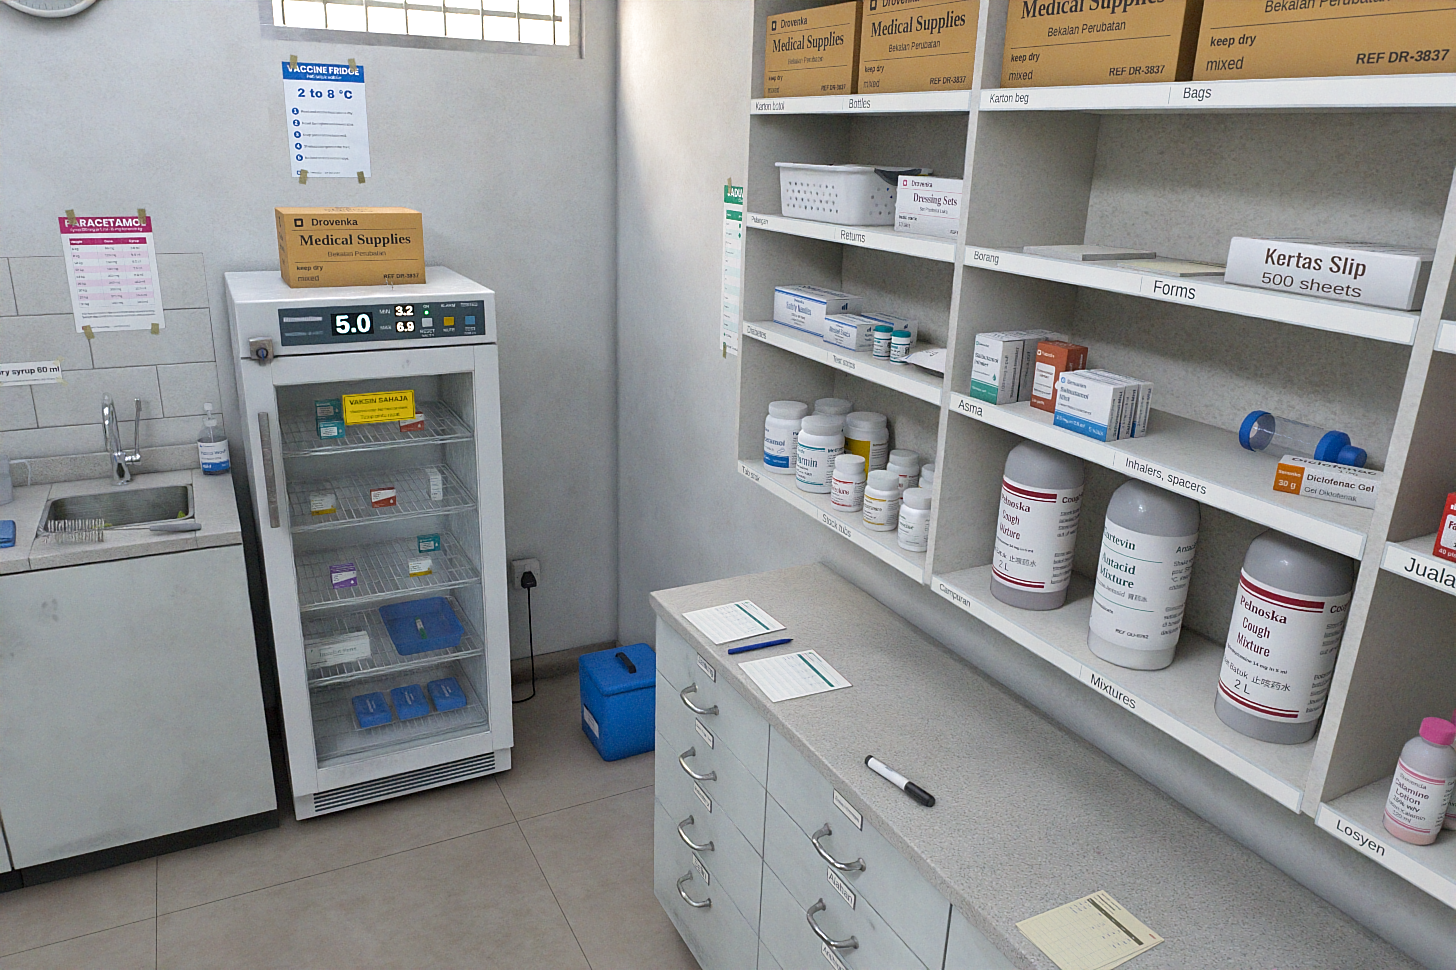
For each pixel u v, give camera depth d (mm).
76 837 2496
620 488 3523
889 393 2066
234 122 2706
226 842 2735
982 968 1339
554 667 3645
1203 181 1374
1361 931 1287
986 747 1669
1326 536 1035
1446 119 1098
